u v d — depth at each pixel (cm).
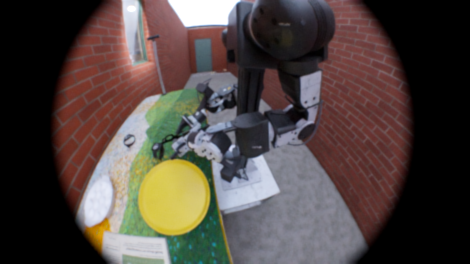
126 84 64.0
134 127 53.8
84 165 19.8
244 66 19.9
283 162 121.4
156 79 130.8
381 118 33.4
